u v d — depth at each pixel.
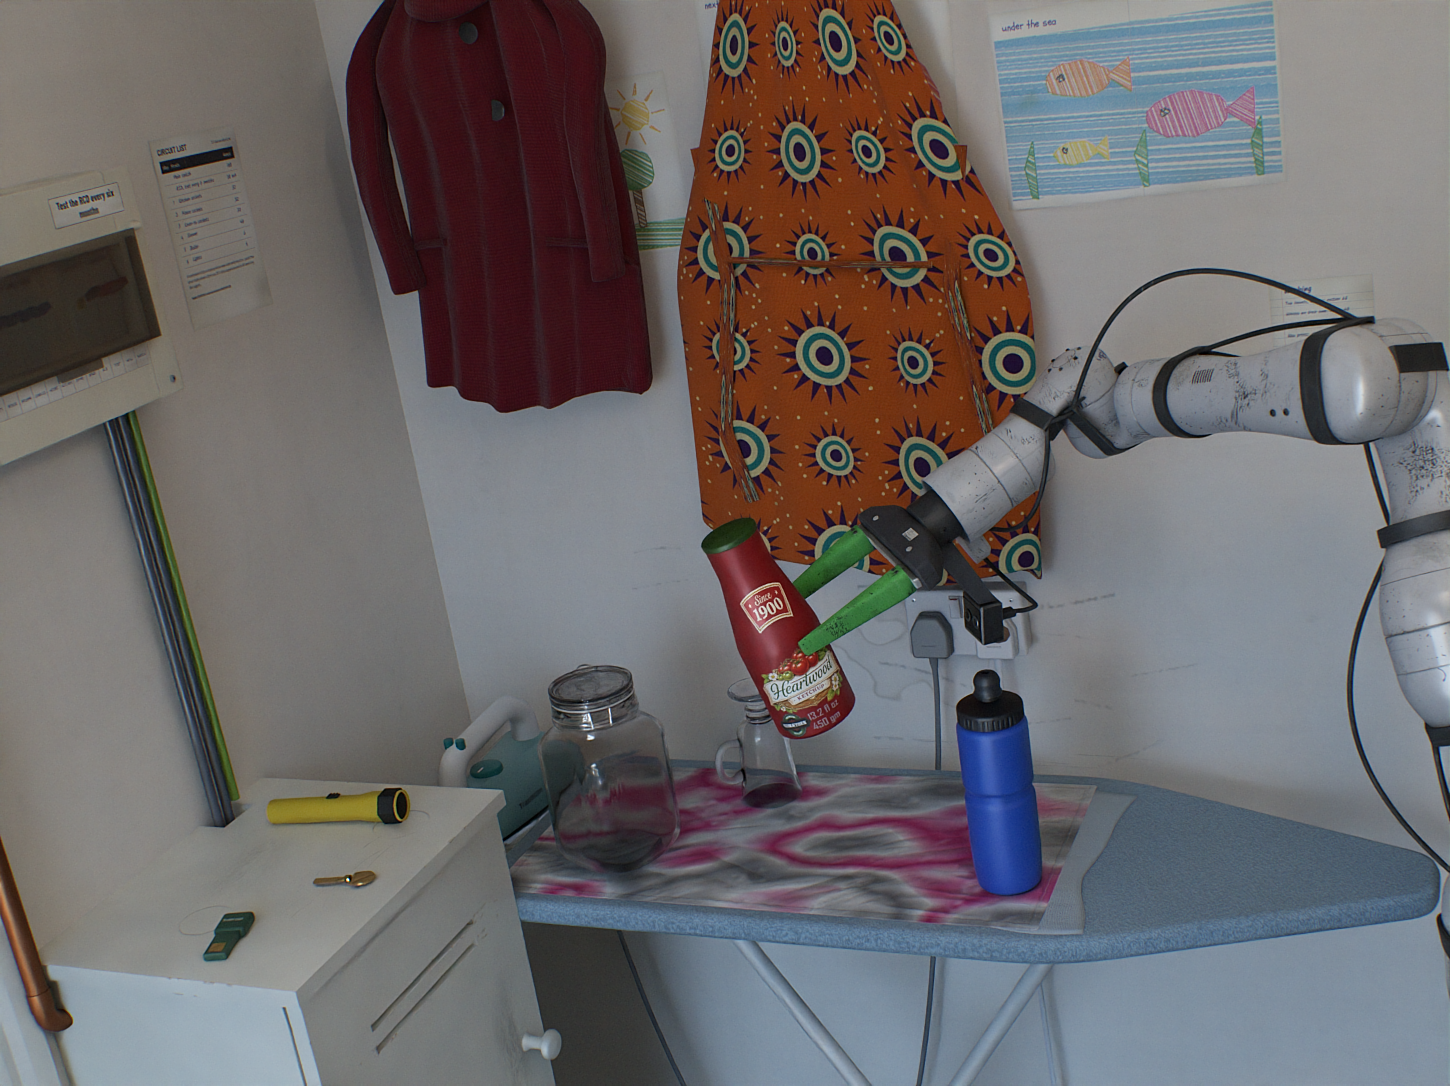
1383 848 1.822
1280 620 2.004
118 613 1.856
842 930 1.836
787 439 2.066
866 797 2.097
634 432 2.226
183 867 1.879
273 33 2.096
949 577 2.054
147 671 1.896
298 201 2.139
